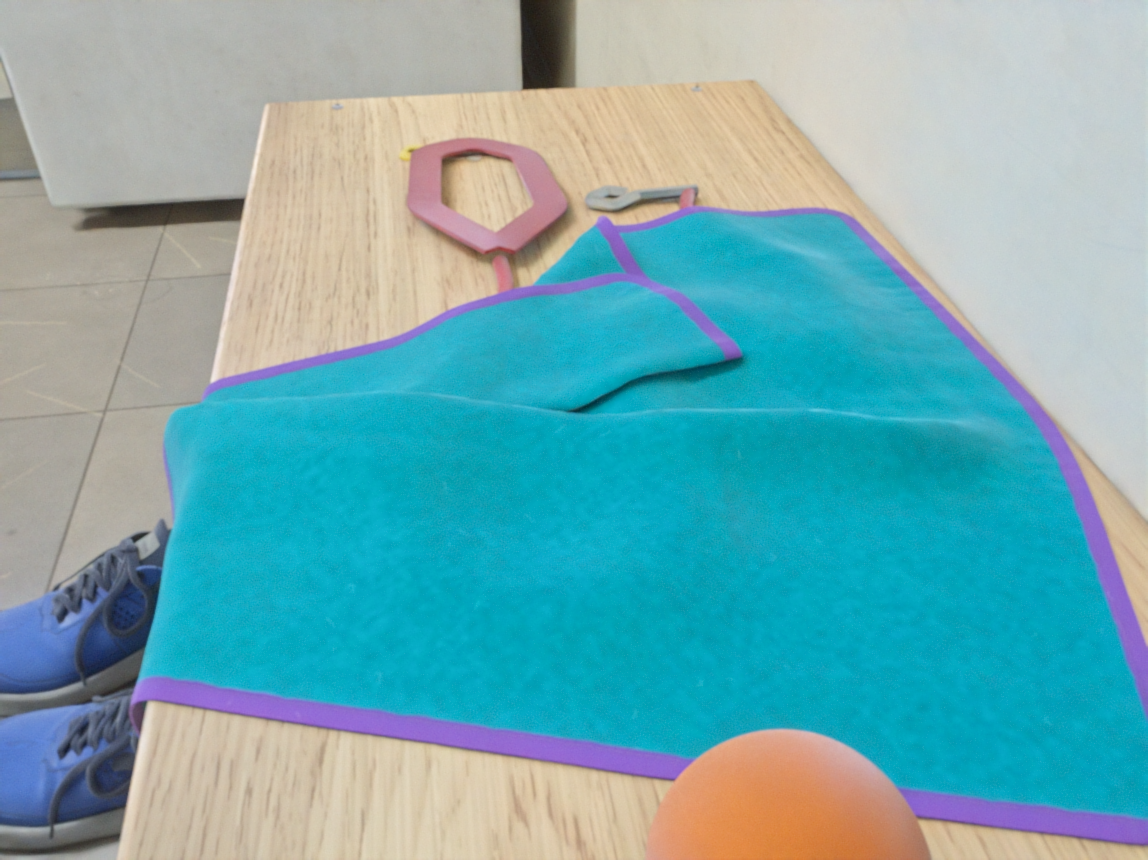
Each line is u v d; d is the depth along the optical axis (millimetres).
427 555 339
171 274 1419
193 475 381
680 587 332
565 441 383
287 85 1426
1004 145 446
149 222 1543
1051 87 410
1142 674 313
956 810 276
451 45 1430
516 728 295
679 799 224
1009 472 387
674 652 316
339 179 592
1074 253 405
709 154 627
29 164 1655
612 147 634
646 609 324
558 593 326
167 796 278
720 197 579
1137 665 316
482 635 316
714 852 208
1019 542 358
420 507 356
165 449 421
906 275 508
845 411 417
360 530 351
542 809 276
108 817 746
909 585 341
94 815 745
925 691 307
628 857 266
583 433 385
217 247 1483
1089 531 363
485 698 303
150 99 1406
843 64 600
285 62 1406
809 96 655
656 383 422
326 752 290
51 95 1381
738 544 352
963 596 338
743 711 301
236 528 357
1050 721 299
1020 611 333
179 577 339
